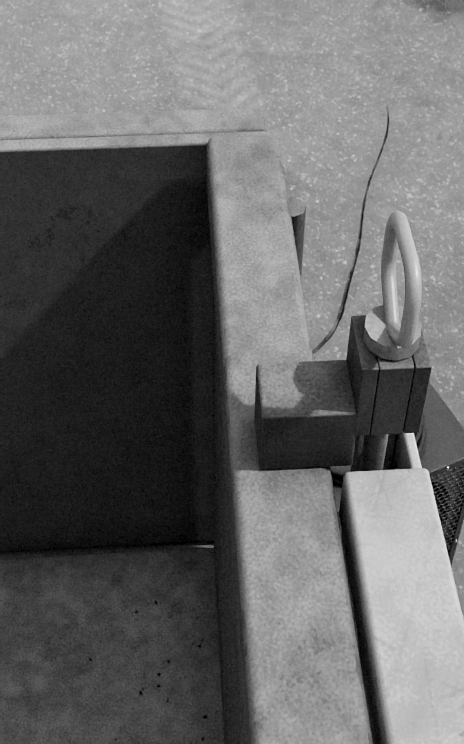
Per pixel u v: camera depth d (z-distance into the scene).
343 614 0.424
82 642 0.888
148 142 0.667
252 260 0.573
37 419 0.831
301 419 0.451
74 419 0.833
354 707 0.396
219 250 0.580
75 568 0.938
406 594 0.425
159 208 0.699
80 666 0.873
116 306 0.755
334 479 1.406
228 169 0.631
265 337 0.532
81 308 0.755
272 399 0.456
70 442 0.851
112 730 0.835
